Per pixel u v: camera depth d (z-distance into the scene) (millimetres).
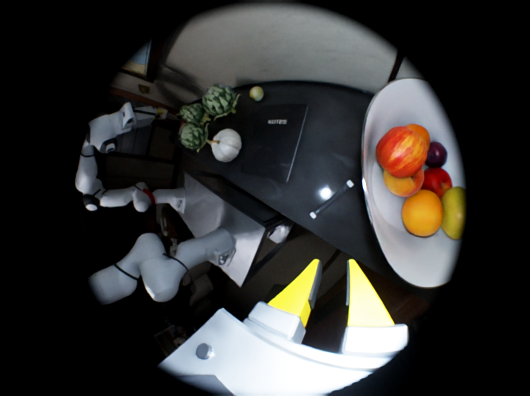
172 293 204
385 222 142
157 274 199
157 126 1707
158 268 214
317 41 84
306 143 231
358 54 71
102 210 1046
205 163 432
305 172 237
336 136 198
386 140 83
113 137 158
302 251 1075
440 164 55
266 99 276
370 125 94
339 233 205
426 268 56
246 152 302
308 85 211
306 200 239
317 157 222
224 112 294
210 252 402
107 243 1070
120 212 1613
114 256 1291
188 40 92
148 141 1697
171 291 203
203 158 441
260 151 279
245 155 304
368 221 175
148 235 262
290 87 236
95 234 635
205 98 229
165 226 1220
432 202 62
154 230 1588
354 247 189
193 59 173
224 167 367
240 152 329
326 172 215
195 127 308
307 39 87
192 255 333
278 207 273
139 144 1546
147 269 191
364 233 179
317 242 1000
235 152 302
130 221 1933
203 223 628
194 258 336
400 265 78
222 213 526
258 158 282
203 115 393
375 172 157
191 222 723
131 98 364
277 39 104
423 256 72
